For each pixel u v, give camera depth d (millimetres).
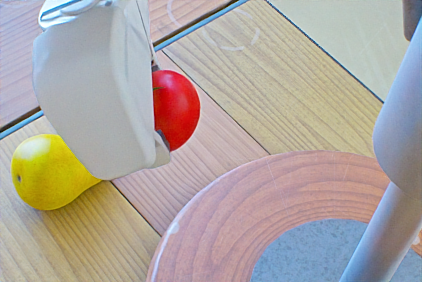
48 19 535
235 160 841
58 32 503
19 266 745
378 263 627
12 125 840
